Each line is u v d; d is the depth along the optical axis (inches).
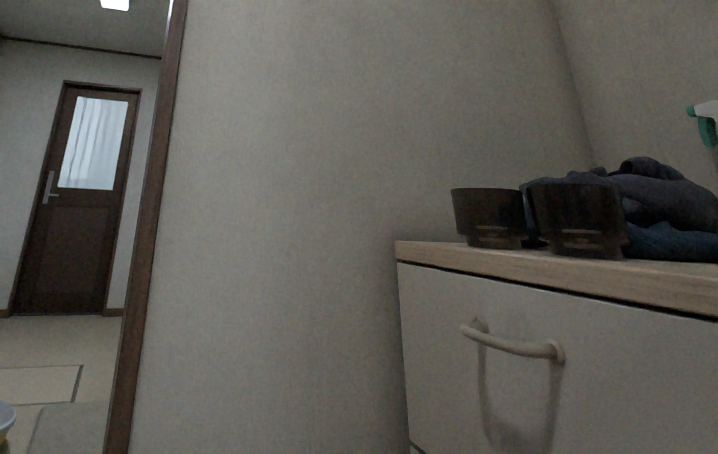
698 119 27.44
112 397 22.08
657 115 31.75
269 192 26.94
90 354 111.18
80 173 169.84
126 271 157.92
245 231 25.67
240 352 23.29
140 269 23.12
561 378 16.40
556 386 16.54
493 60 36.47
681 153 30.00
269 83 29.74
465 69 35.22
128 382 21.19
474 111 33.87
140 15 151.98
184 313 23.23
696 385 12.70
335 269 26.33
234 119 28.07
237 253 25.10
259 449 21.95
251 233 25.73
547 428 16.62
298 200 27.27
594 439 15.02
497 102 34.87
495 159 32.73
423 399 23.05
